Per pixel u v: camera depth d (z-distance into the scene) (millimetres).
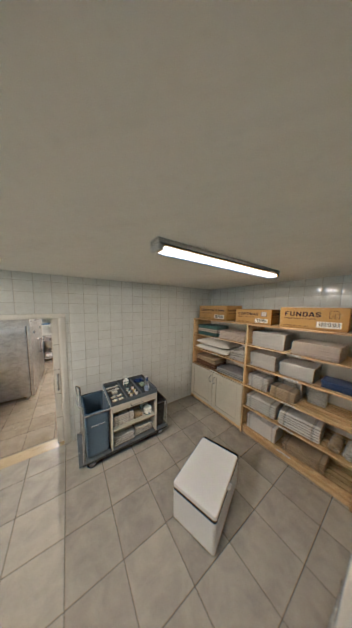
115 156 345
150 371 2477
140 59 209
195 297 2844
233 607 885
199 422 2294
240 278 1820
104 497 1387
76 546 1104
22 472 1587
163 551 1085
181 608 881
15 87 237
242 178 401
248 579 977
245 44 196
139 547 1102
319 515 1281
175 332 2673
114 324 2102
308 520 1250
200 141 312
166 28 185
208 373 2565
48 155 344
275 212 544
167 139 309
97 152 336
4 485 1472
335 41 193
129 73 221
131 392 1829
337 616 528
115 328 2115
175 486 1218
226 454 1464
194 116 271
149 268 1375
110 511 1293
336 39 192
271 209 527
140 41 195
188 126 286
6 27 186
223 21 180
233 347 2375
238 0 168
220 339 2355
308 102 251
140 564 1030
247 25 183
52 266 1336
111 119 276
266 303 2214
